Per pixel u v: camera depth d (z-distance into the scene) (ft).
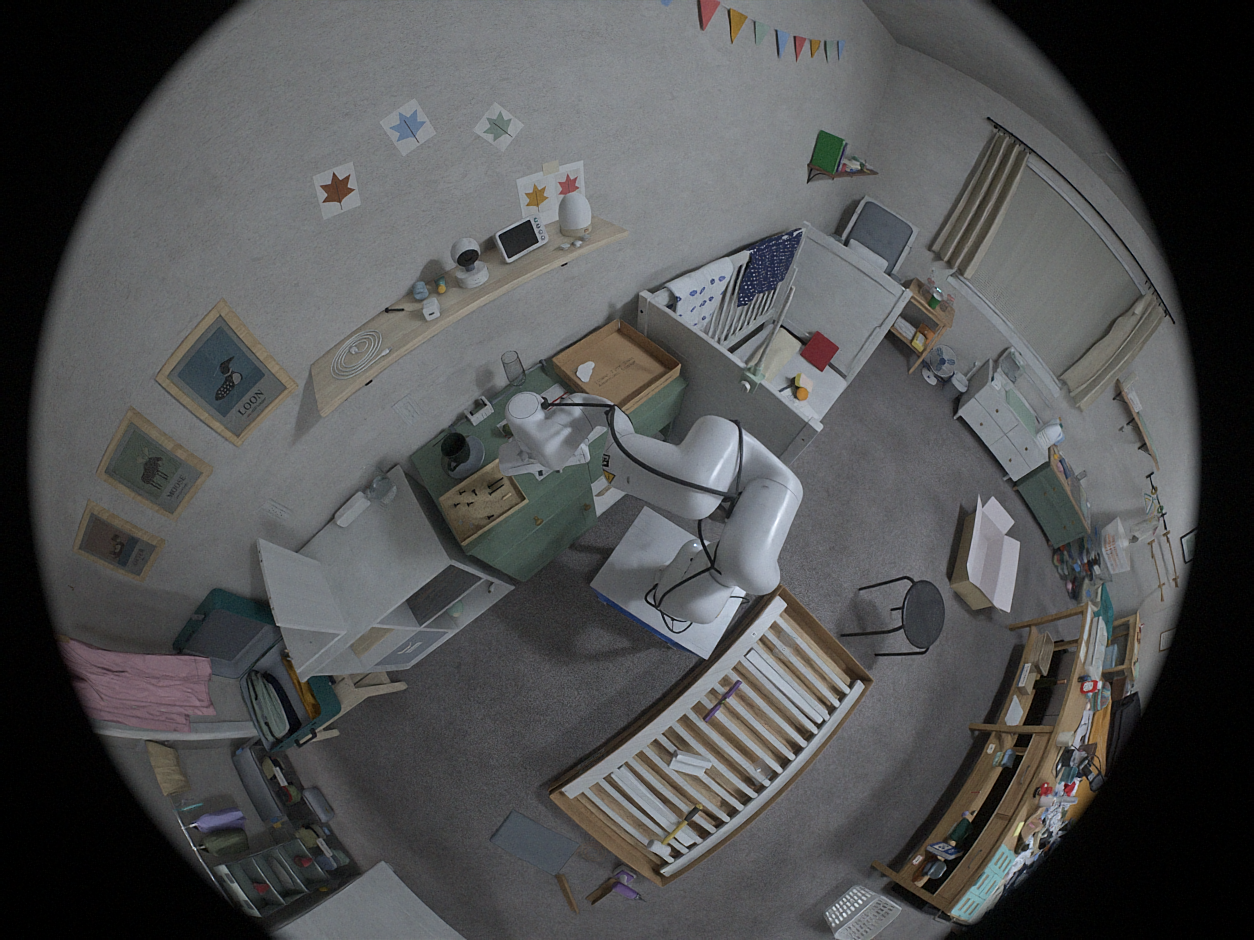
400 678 4.316
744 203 4.279
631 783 3.477
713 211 4.020
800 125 3.422
